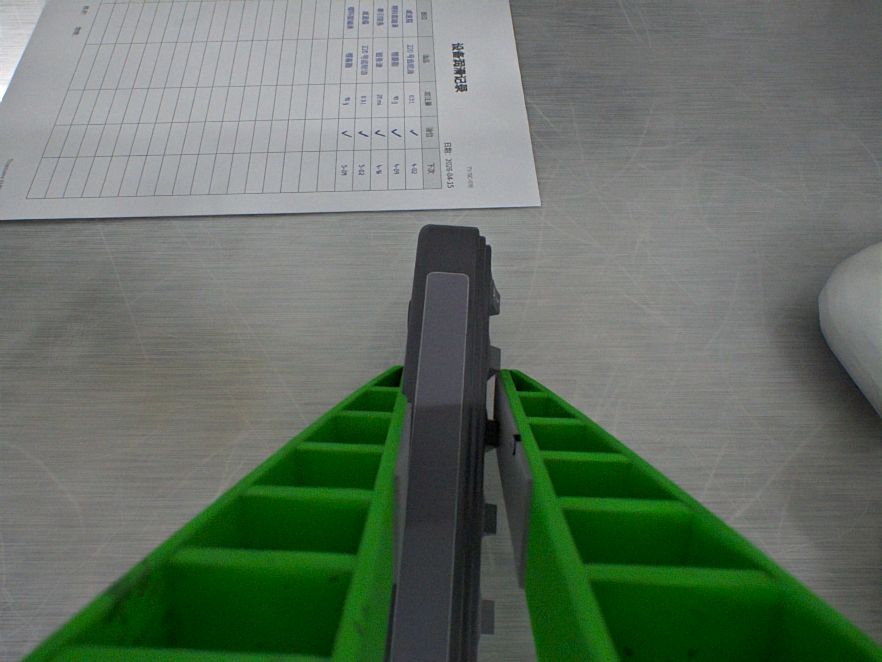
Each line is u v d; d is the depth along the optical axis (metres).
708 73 0.232
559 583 0.068
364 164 0.208
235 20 0.246
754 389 0.168
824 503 0.153
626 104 0.223
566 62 0.235
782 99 0.225
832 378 0.170
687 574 0.066
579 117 0.220
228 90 0.226
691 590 0.065
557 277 0.186
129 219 0.197
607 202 0.201
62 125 0.217
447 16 0.247
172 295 0.183
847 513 0.152
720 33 0.243
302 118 0.219
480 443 0.121
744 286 0.185
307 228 0.196
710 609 0.065
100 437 0.162
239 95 0.225
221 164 0.208
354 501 0.081
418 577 0.106
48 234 0.195
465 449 0.117
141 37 0.241
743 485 0.155
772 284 0.185
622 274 0.187
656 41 0.241
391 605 0.104
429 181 0.204
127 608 0.061
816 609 0.060
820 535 0.149
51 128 0.216
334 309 0.181
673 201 0.201
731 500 0.153
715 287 0.185
